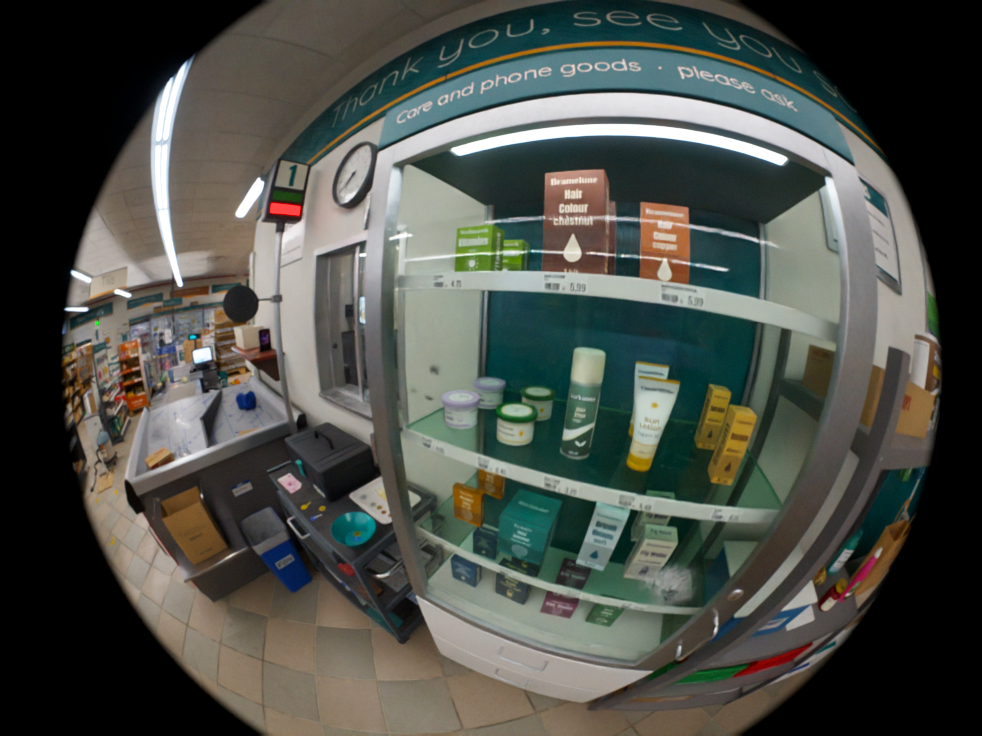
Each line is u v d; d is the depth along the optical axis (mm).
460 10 422
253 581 800
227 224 2556
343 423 1179
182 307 4830
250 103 582
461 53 510
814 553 123
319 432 945
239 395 1413
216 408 1267
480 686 616
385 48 634
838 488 288
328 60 576
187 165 685
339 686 424
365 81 717
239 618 487
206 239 2711
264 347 1434
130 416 1367
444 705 481
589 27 313
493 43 456
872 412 104
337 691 388
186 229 1865
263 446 1054
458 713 444
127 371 1316
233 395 1526
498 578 558
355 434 1144
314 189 1005
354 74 758
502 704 513
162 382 1208
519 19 374
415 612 910
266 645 438
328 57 549
